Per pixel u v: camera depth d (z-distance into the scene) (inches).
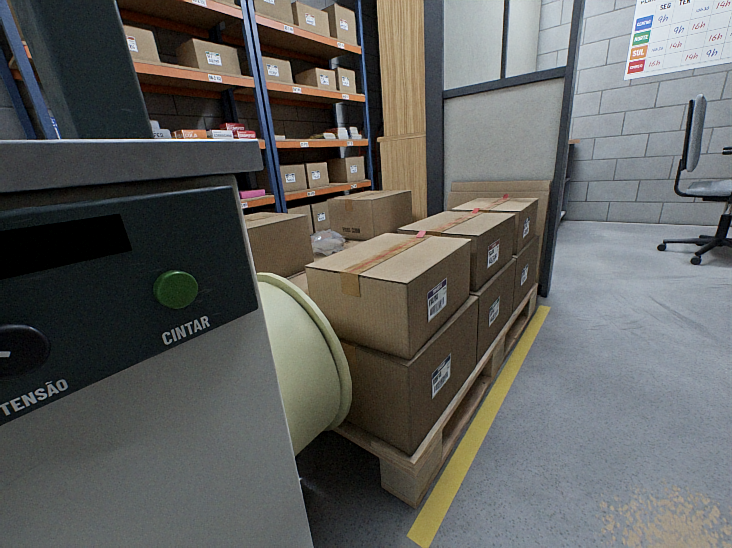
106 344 9.60
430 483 31.59
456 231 37.67
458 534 27.47
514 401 41.37
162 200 10.20
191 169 10.88
